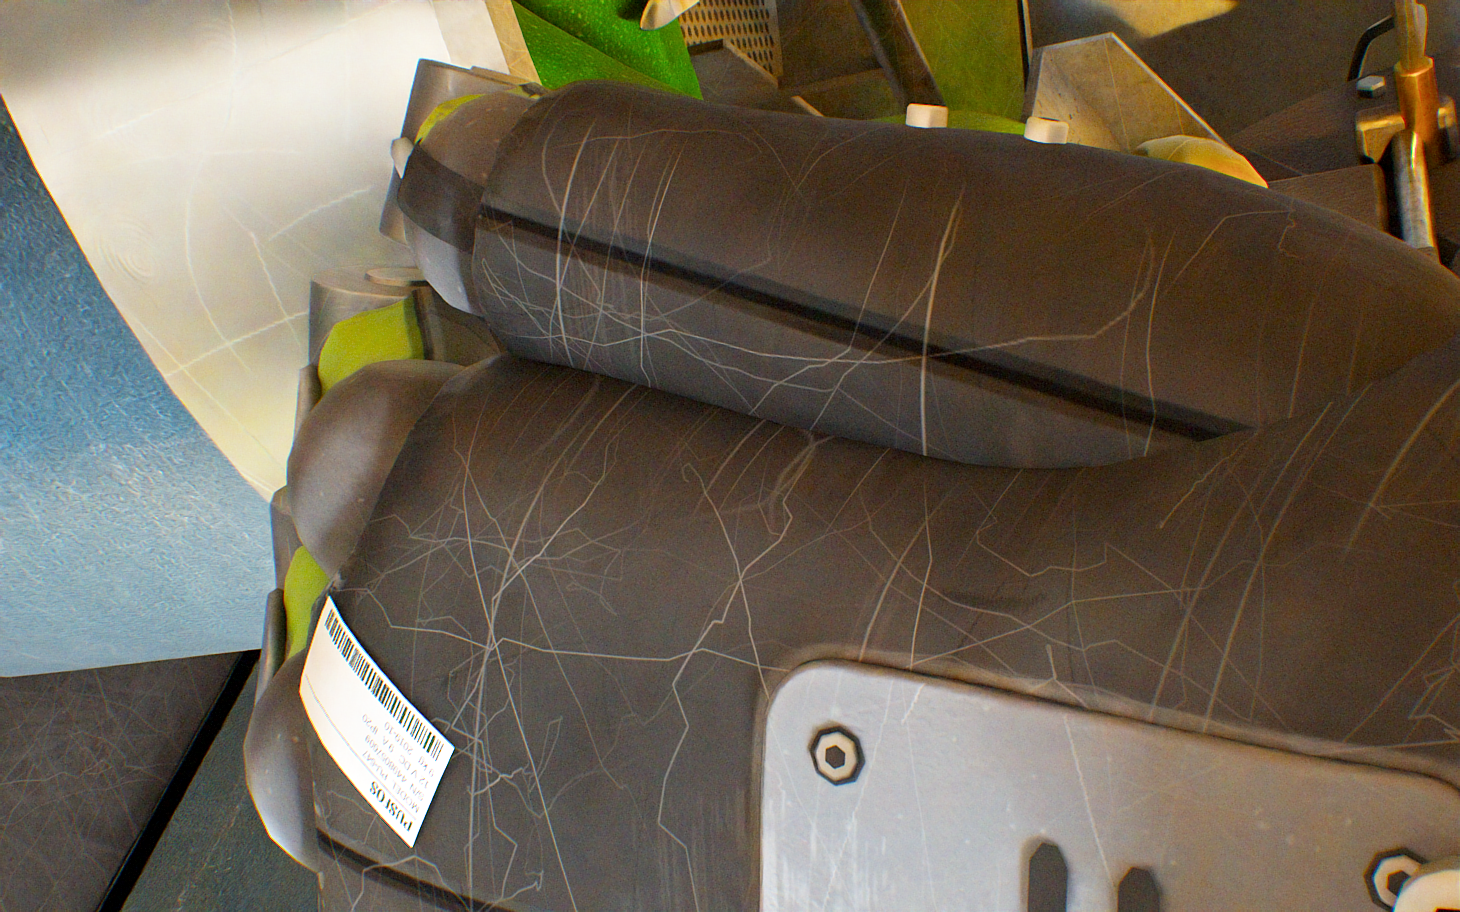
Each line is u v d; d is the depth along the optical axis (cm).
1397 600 9.5
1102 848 10.1
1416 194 57.2
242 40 28.5
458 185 12.7
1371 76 65.5
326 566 13.6
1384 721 9.5
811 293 11.3
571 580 11.8
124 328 33.4
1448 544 9.5
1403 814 9.4
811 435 11.6
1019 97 61.4
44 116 30.0
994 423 10.9
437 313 15.8
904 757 10.7
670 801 11.6
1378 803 9.4
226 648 46.4
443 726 12.4
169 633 43.7
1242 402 10.3
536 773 12.1
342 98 28.6
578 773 11.9
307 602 16.6
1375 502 9.7
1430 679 9.4
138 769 58.6
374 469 13.1
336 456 13.3
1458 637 9.4
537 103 12.6
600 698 11.7
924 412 11.1
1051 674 10.4
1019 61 61.7
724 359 11.7
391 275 17.4
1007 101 61.5
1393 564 9.6
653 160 12.0
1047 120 11.8
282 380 32.4
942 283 11.0
